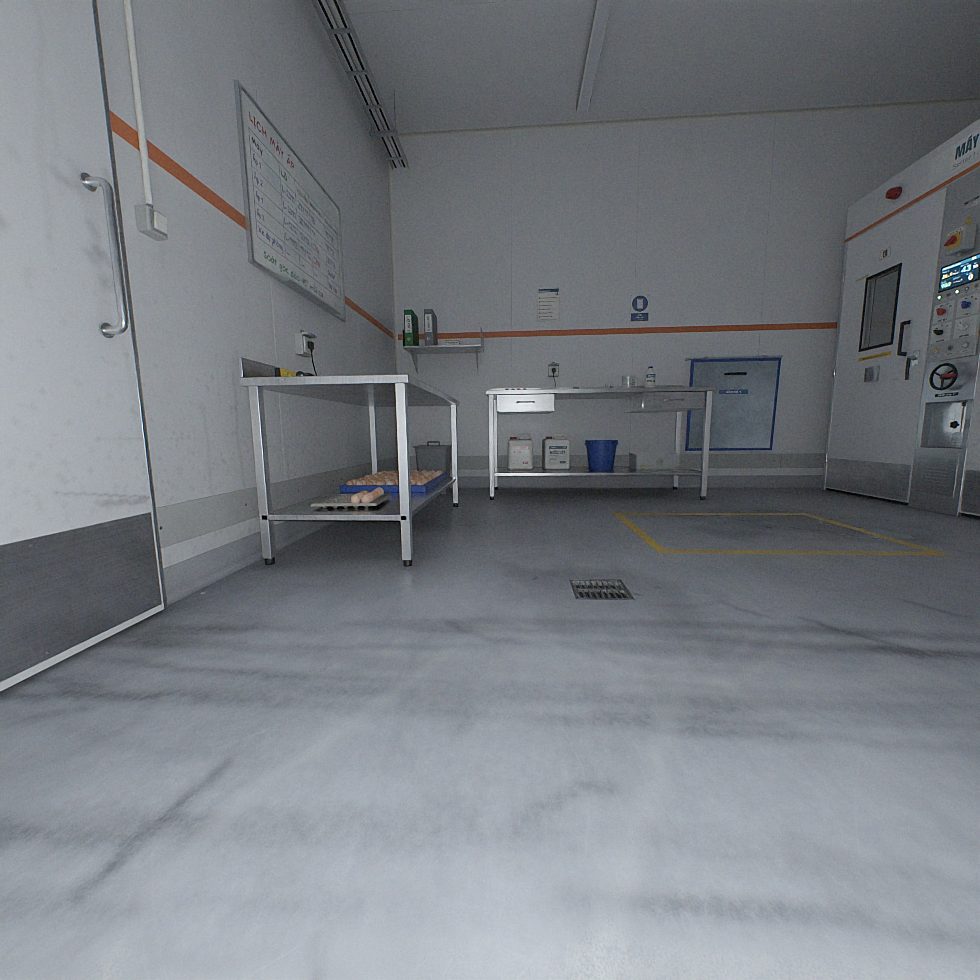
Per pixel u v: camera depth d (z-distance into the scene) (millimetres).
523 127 3761
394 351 4078
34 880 538
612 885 525
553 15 2756
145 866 554
